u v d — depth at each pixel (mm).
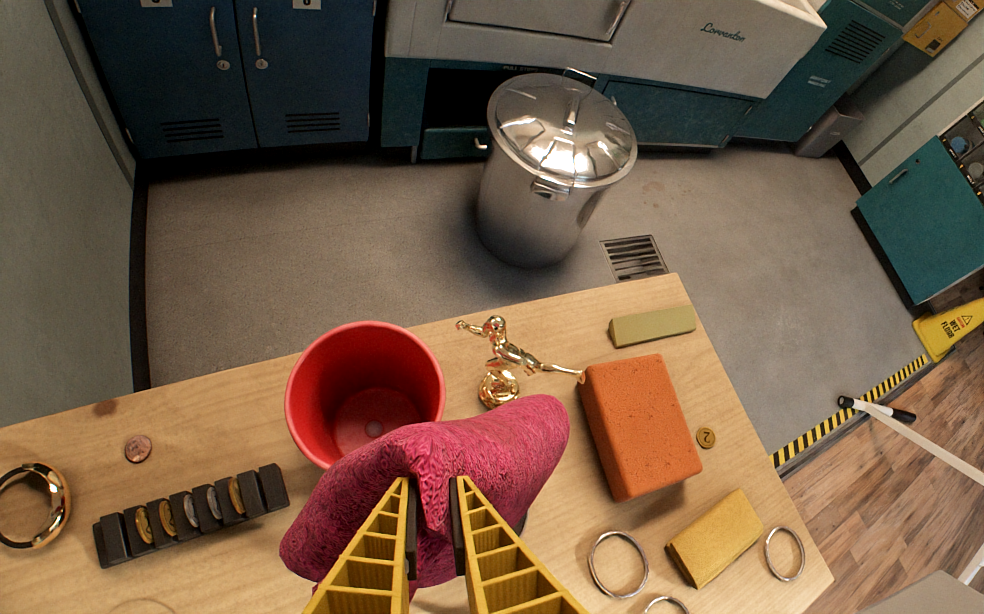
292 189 983
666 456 427
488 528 87
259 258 870
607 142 1174
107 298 492
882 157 2931
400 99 1032
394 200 1185
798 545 521
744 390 1733
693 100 1743
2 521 104
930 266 2553
